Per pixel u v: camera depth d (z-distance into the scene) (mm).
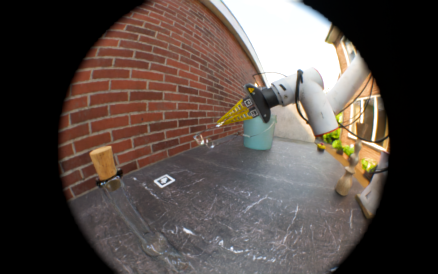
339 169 411
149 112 484
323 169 446
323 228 145
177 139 705
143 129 473
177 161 580
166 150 636
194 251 146
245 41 1232
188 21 424
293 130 4973
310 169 465
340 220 136
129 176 377
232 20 761
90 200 155
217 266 117
